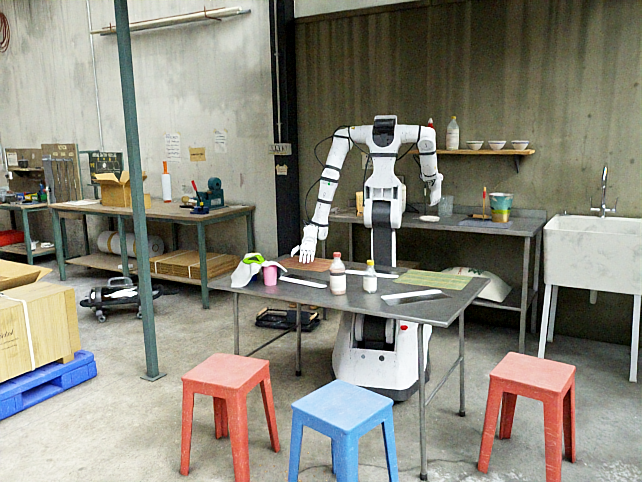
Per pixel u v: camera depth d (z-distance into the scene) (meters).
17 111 6.510
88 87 5.791
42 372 3.023
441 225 3.536
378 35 4.055
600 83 3.383
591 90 3.415
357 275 2.706
